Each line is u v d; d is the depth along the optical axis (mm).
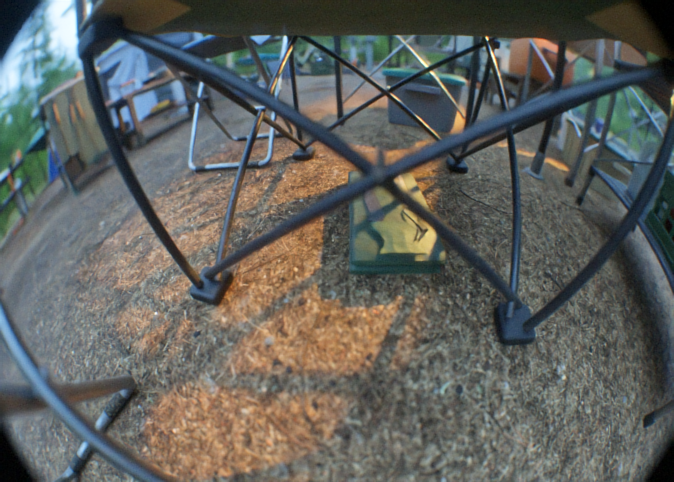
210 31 220
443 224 204
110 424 161
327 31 248
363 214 417
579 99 78
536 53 858
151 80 1137
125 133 1257
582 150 502
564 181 629
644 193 78
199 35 2838
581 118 2445
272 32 248
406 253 348
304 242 430
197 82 5075
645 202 79
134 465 61
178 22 136
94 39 64
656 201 171
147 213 221
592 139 536
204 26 171
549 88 977
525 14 101
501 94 326
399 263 351
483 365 247
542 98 94
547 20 92
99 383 118
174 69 490
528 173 645
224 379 250
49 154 1773
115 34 83
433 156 143
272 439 201
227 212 346
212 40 413
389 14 176
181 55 121
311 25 213
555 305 202
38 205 1201
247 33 247
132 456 65
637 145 4920
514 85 1243
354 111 590
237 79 139
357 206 434
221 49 511
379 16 183
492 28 169
